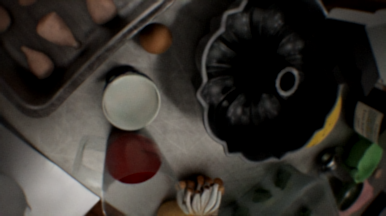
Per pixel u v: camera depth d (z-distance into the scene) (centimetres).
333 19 5.7
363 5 32.8
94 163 40.0
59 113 35.0
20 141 50.7
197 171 47.0
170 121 41.3
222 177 49.6
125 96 36.6
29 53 28.6
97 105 36.5
